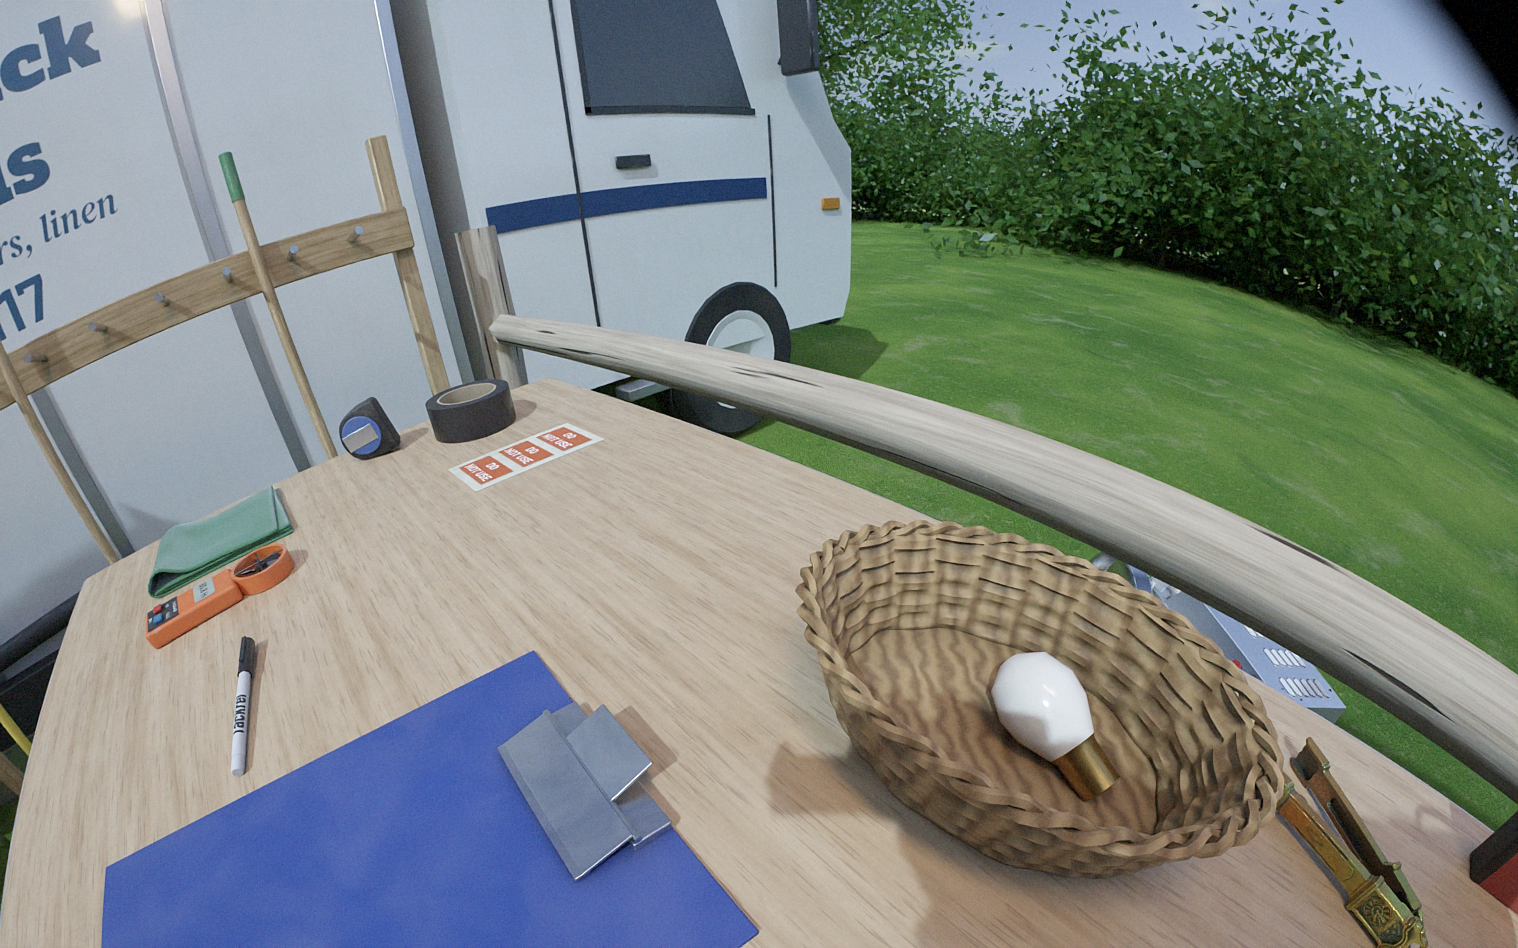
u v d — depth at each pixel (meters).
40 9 0.505
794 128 1.841
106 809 0.299
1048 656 0.264
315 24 0.920
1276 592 0.338
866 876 0.241
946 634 0.347
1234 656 0.924
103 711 0.378
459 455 0.677
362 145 1.161
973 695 0.306
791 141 1.865
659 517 0.502
